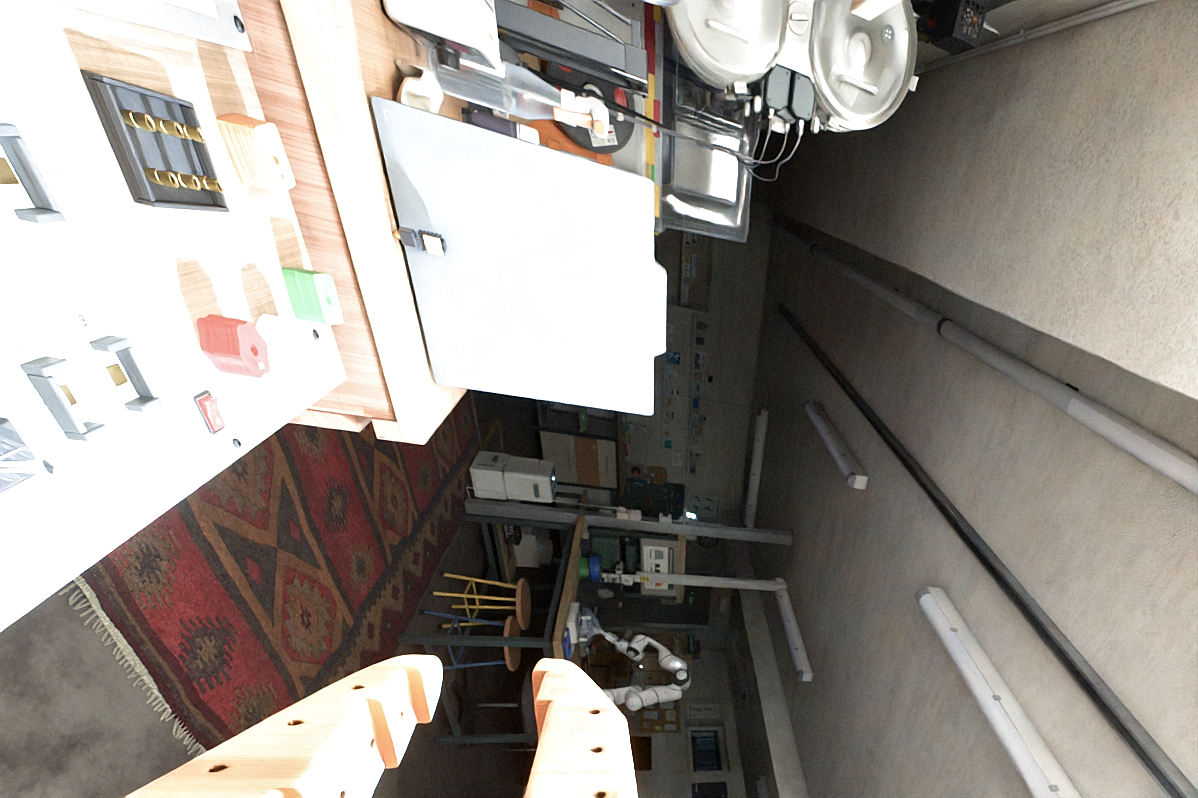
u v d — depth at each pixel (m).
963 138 1.500
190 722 1.538
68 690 1.222
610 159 1.504
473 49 0.598
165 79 0.375
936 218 1.643
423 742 3.119
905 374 2.544
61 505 0.294
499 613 4.246
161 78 0.372
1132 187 0.968
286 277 0.496
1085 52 1.075
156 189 0.365
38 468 0.248
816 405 3.794
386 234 0.576
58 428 0.292
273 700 1.873
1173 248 0.892
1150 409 1.289
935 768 2.263
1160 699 1.262
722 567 7.816
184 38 0.390
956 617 2.060
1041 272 1.196
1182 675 1.210
